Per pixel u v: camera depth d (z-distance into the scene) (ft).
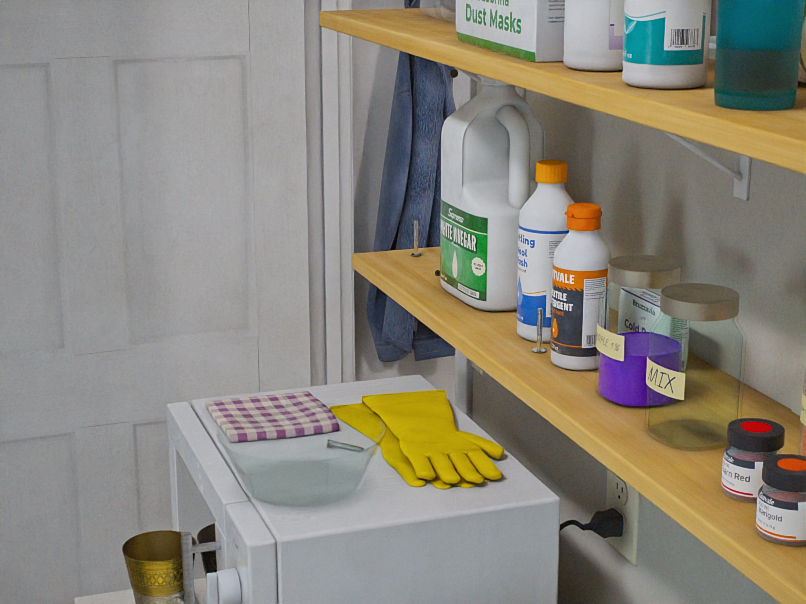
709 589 5.096
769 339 4.597
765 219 4.557
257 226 9.544
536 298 5.110
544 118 6.034
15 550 9.508
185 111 9.184
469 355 5.172
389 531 5.128
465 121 5.509
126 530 9.750
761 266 4.602
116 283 9.296
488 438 5.905
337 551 5.079
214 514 5.492
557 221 5.028
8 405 9.240
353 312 10.107
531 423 6.451
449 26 5.407
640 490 4.025
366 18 5.739
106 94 8.971
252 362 9.775
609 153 5.513
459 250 5.610
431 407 6.113
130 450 9.617
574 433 4.399
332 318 10.009
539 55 4.266
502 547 5.302
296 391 6.455
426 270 6.145
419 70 9.706
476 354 5.107
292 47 9.325
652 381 4.216
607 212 5.572
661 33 3.646
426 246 9.928
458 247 5.616
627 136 5.365
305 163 9.555
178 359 9.578
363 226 10.292
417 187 9.794
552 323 4.881
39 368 9.252
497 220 5.419
